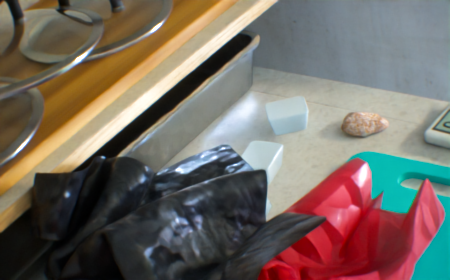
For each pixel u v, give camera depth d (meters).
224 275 0.596
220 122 0.909
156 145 0.834
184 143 0.874
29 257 0.779
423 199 0.639
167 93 0.982
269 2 0.949
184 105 0.838
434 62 1.064
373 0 1.066
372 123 0.824
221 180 0.709
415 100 0.864
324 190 0.655
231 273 0.592
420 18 1.037
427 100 0.860
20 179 0.730
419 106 0.854
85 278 0.666
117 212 0.709
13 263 0.776
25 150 0.739
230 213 0.705
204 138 0.889
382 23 1.079
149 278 0.627
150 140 0.823
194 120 0.876
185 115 0.859
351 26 1.115
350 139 0.832
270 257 0.577
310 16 1.148
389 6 1.056
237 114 0.915
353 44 1.131
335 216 0.650
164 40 0.863
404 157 0.788
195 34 0.891
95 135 0.768
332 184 0.657
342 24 1.122
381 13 1.071
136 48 0.861
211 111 0.897
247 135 0.877
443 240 0.672
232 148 0.820
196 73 1.008
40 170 0.735
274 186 0.795
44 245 0.785
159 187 0.793
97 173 0.751
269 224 0.640
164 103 0.964
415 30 1.053
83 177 0.709
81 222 0.744
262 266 0.572
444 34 1.029
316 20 1.146
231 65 0.885
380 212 0.701
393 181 0.749
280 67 1.243
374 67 1.132
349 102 0.888
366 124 0.824
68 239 0.695
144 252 0.640
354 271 0.658
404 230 0.625
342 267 0.636
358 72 1.155
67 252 0.688
